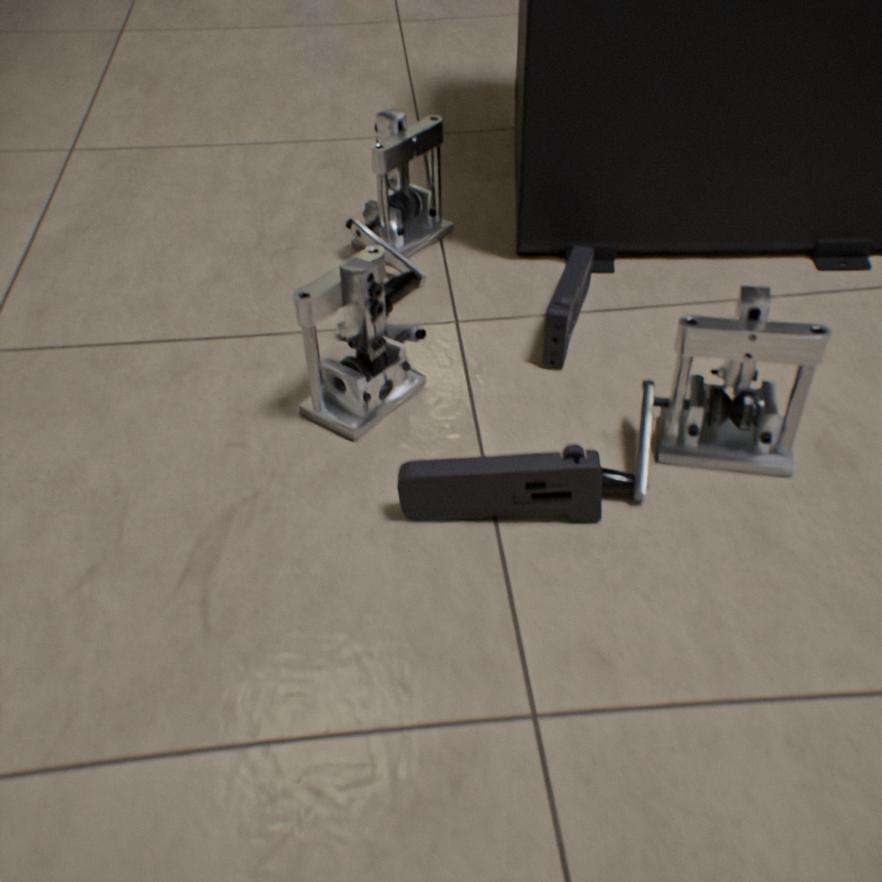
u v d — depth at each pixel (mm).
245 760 587
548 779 572
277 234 1091
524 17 943
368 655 641
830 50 883
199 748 594
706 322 709
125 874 540
